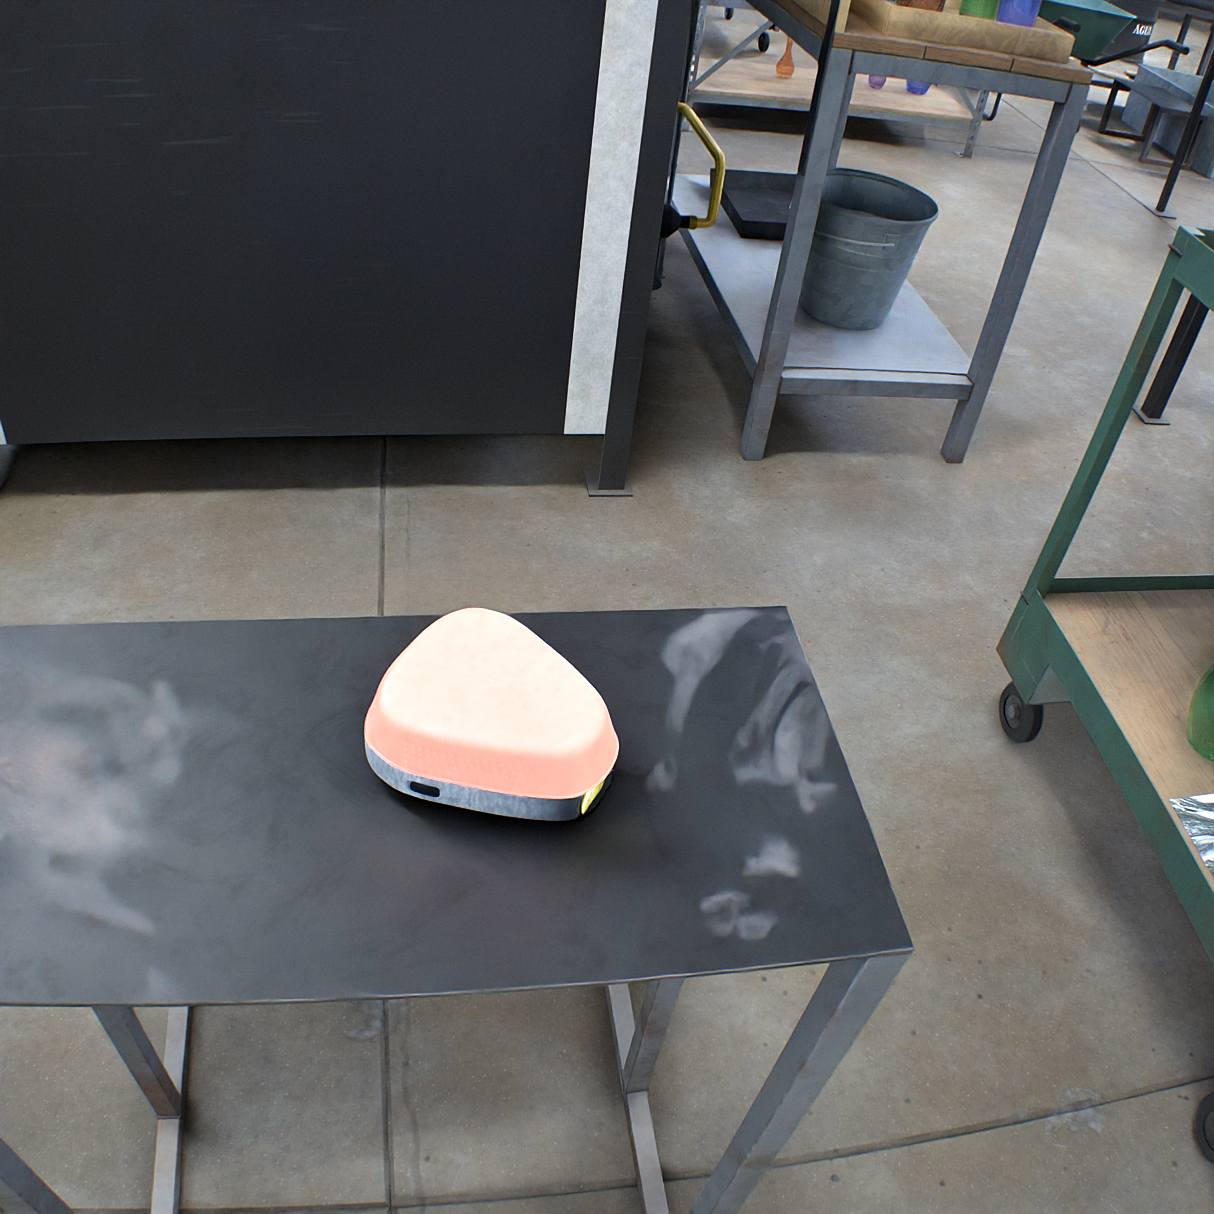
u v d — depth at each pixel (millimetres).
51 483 1879
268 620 626
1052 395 2518
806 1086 613
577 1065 1189
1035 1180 1116
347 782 545
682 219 2176
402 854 516
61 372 1672
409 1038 1192
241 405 1776
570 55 1462
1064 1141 1153
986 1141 1151
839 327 2204
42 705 557
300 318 1685
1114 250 3378
